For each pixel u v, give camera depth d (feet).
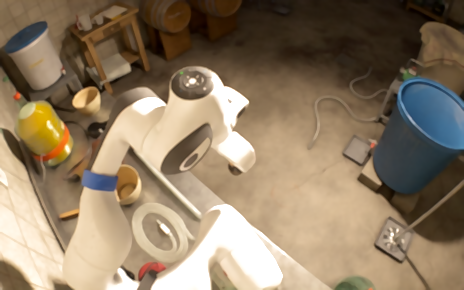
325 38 10.902
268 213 6.184
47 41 6.124
